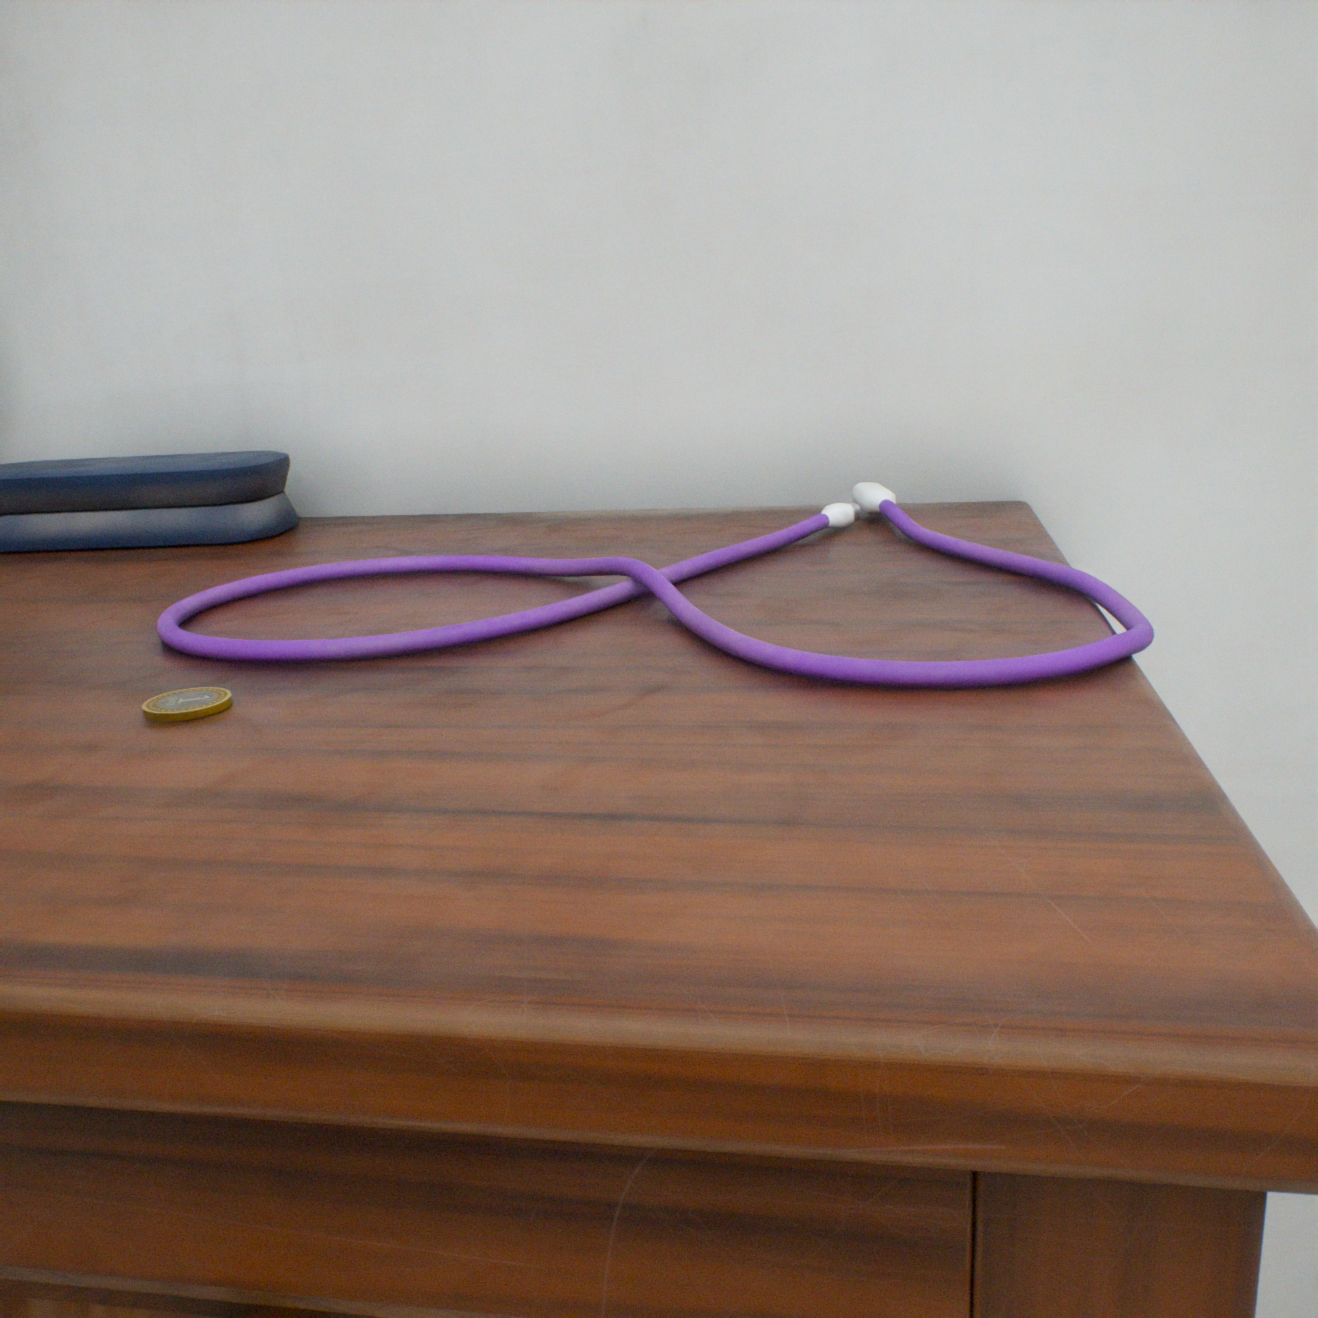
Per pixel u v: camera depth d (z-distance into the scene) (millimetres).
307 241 633
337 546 575
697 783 267
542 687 342
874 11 559
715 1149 185
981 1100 174
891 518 532
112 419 680
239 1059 194
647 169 595
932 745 282
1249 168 550
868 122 572
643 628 399
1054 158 563
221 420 669
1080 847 227
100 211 648
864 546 510
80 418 683
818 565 479
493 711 323
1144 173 558
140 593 494
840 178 581
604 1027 183
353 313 640
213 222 639
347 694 345
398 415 651
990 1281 196
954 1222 194
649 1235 205
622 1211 205
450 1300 217
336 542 585
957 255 581
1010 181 569
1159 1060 168
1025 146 564
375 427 655
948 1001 180
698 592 444
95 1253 228
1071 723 292
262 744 307
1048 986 183
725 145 586
